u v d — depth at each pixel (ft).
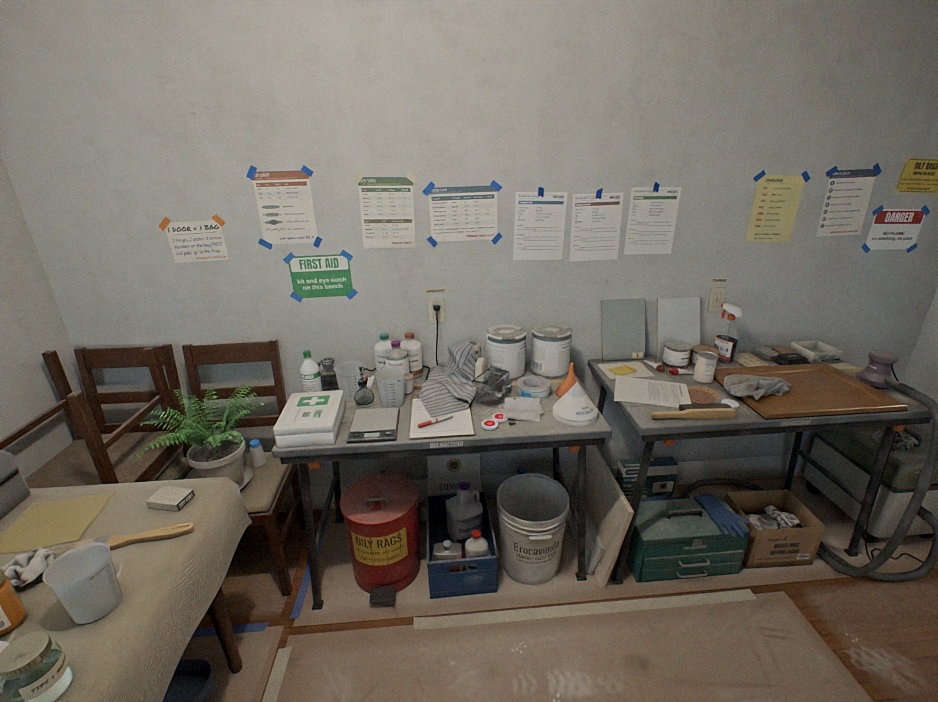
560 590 6.266
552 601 6.111
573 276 6.664
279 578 6.107
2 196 5.465
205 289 6.288
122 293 6.213
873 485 6.213
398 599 6.173
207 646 5.598
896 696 4.956
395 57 5.441
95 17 5.050
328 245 6.205
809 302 7.150
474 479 7.643
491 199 6.153
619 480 7.802
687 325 6.897
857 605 5.977
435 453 5.127
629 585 6.321
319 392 5.592
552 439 5.157
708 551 6.238
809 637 5.588
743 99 5.943
